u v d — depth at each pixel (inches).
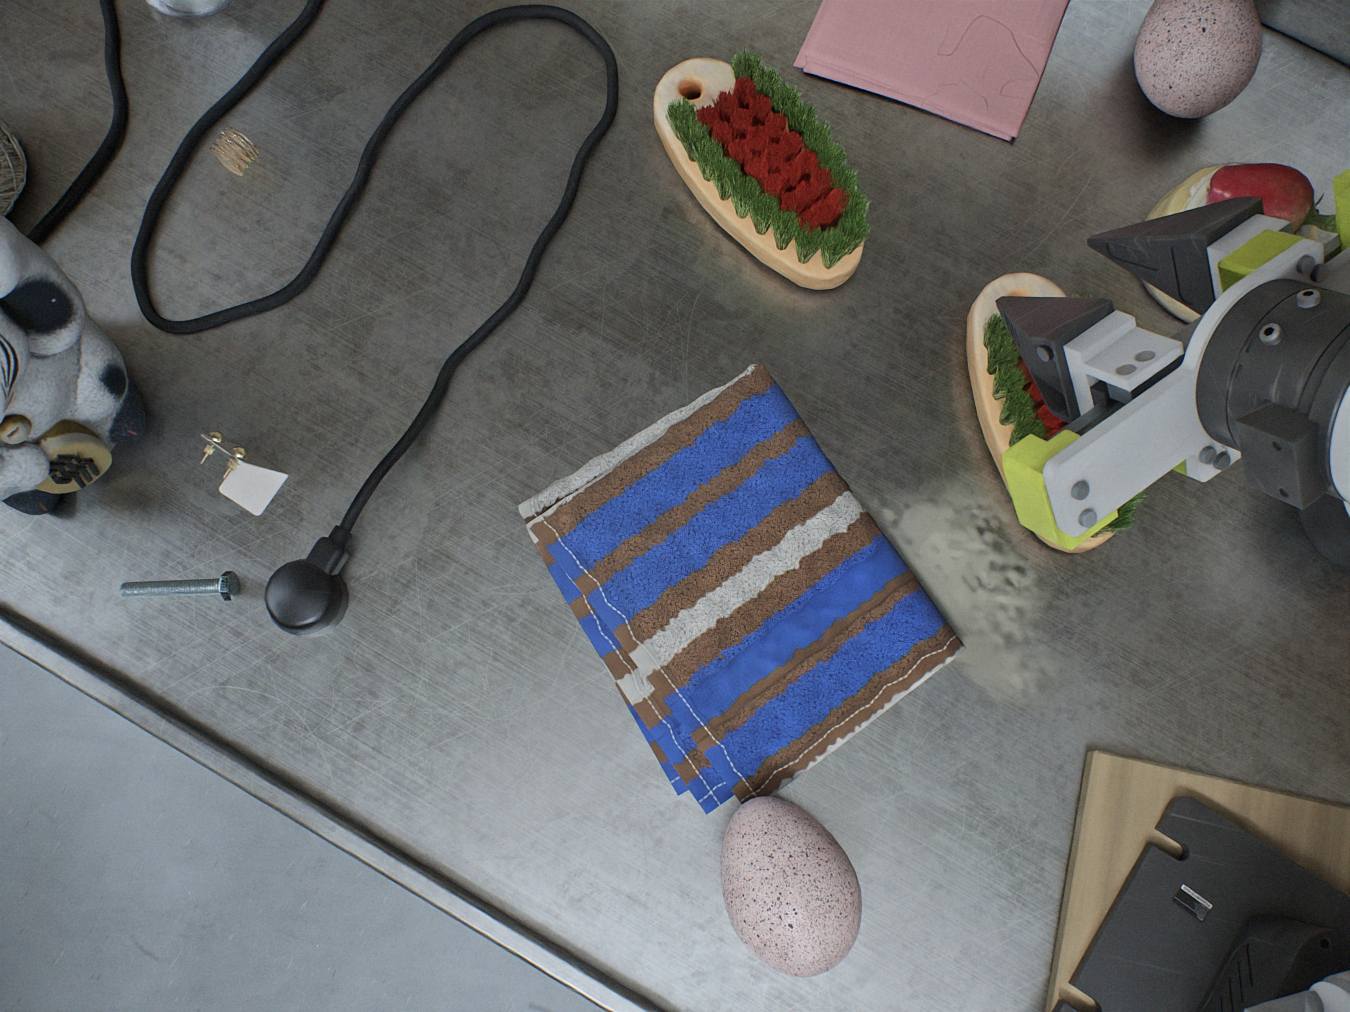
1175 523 24.95
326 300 25.90
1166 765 23.63
